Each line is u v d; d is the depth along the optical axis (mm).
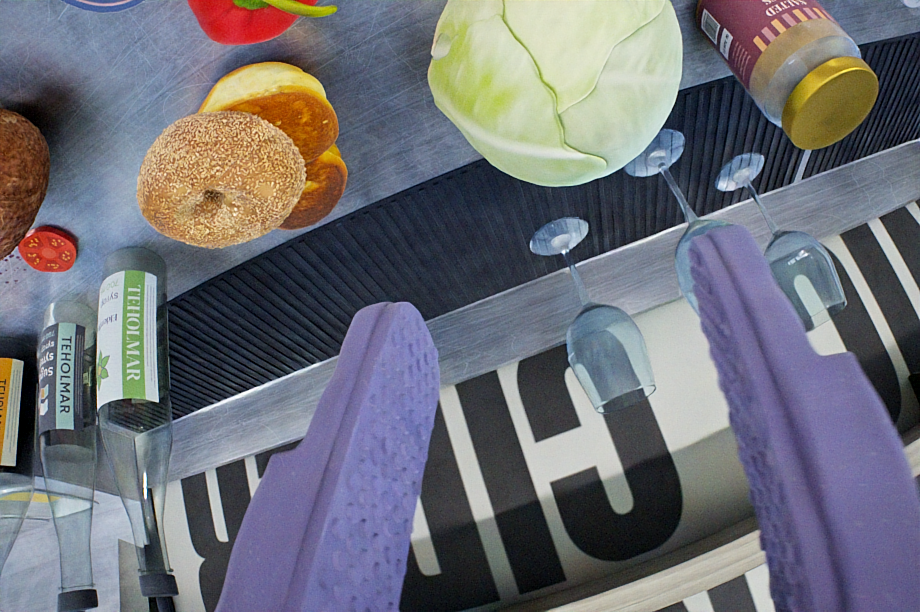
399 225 548
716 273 90
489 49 263
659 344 691
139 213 405
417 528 659
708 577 368
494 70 267
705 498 609
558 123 276
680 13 409
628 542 607
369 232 542
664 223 707
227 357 650
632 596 375
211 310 556
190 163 274
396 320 110
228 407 759
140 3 252
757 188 698
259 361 685
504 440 682
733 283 86
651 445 646
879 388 607
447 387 723
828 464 55
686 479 622
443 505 665
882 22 456
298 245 522
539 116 274
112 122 317
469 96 286
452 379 711
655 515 613
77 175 338
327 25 332
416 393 110
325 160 387
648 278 712
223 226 327
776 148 625
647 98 282
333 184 409
